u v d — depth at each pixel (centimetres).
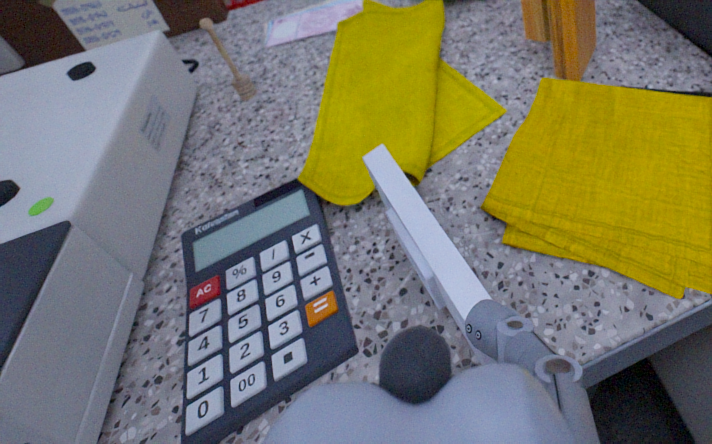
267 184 43.8
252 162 46.4
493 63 53.1
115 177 36.5
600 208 35.3
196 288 34.2
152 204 39.9
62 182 34.0
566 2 43.1
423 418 10.1
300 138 48.1
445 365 11.4
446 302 30.2
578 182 37.5
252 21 70.6
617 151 39.3
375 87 51.5
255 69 59.8
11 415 23.9
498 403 10.1
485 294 26.2
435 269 27.9
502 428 9.6
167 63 50.4
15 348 25.1
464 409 10.1
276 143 48.1
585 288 31.7
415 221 30.8
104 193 34.8
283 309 32.1
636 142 39.8
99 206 33.9
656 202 35.0
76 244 30.9
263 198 38.9
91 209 33.1
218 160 47.4
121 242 34.9
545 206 36.2
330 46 61.4
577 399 15.4
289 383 28.8
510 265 33.8
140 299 36.3
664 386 90.5
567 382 16.1
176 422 29.3
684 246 32.0
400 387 10.9
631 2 58.5
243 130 50.5
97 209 33.6
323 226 37.3
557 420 10.5
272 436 9.9
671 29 52.9
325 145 46.5
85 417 27.8
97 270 31.9
